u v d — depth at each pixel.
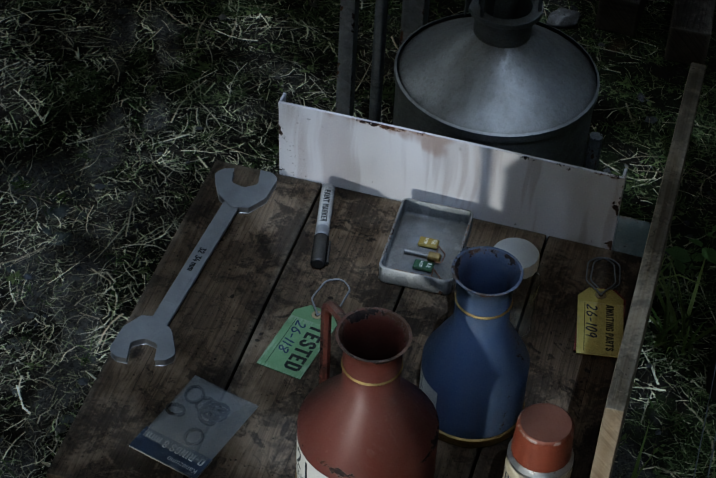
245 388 1.845
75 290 3.099
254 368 1.866
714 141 3.593
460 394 1.760
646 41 3.815
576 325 1.962
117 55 3.596
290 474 1.769
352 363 1.593
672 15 3.742
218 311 1.919
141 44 3.630
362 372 1.595
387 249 1.987
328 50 3.675
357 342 1.634
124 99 3.494
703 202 3.451
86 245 3.184
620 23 3.805
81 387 2.940
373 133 2.005
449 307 1.962
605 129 3.581
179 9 3.731
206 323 1.905
